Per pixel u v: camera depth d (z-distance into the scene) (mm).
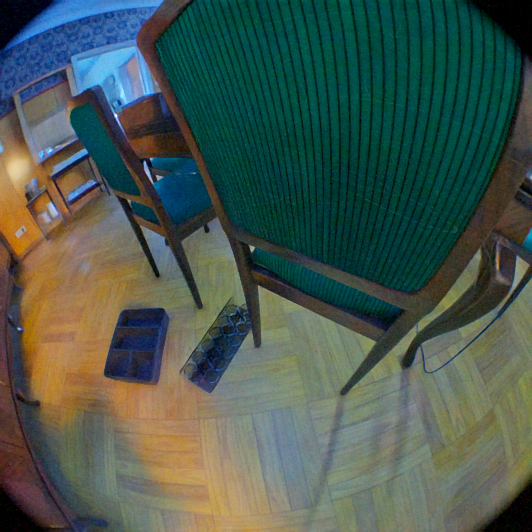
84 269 1292
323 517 352
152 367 729
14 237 1522
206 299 1014
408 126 114
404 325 317
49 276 1307
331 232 258
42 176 1619
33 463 232
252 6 78
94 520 221
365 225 219
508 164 76
